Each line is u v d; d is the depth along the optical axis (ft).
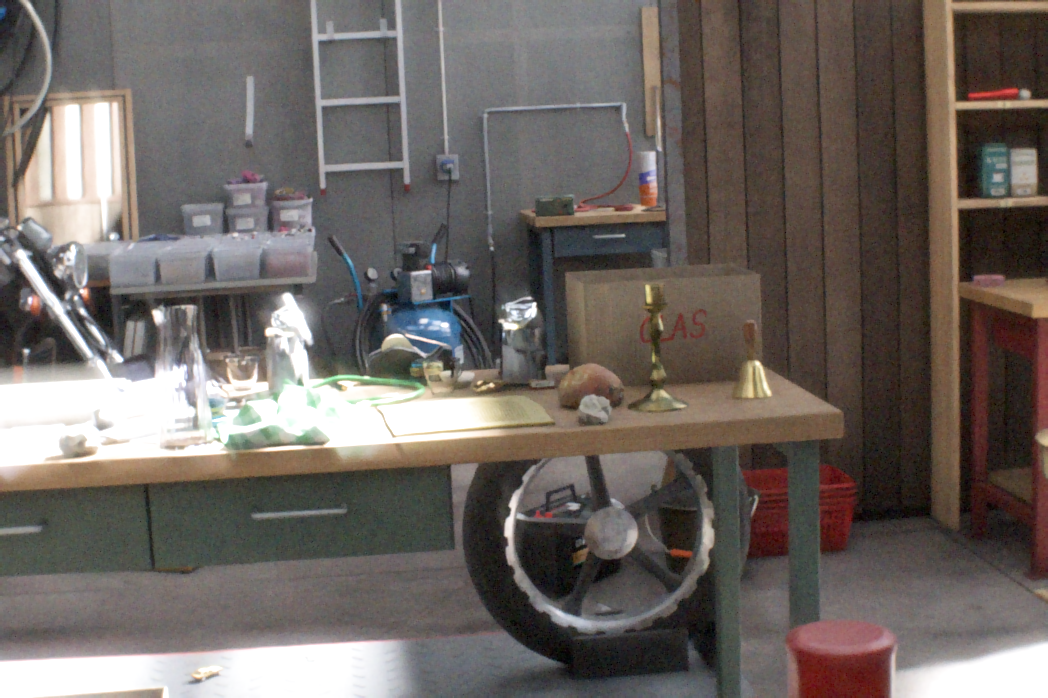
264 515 7.761
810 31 16.395
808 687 4.394
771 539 15.977
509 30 25.002
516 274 25.497
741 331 9.072
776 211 16.593
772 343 16.764
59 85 24.410
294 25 24.662
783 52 16.394
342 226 25.127
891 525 16.928
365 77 24.873
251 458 7.750
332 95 24.857
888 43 16.487
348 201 25.088
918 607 14.129
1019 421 17.156
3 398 9.073
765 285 16.679
